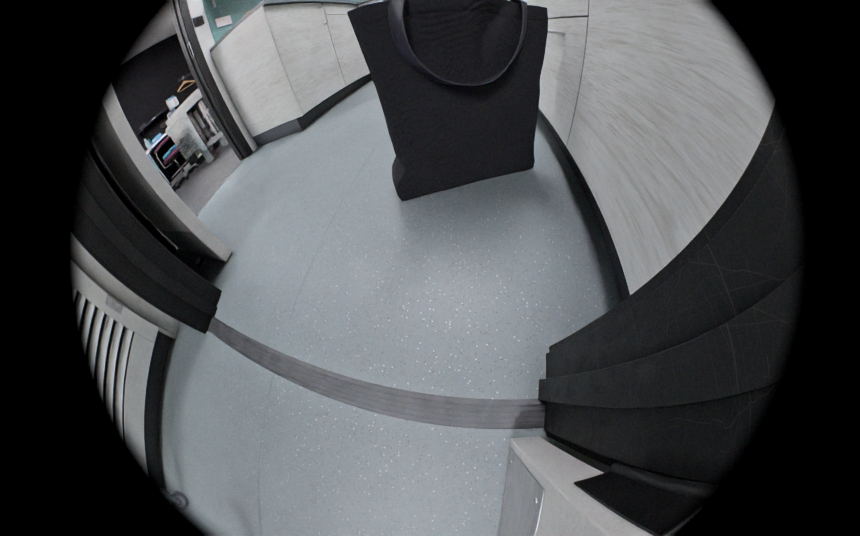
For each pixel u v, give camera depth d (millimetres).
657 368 70
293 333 358
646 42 99
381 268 426
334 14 896
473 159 486
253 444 211
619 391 98
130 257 137
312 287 416
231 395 269
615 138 241
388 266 427
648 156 175
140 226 169
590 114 301
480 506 164
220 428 213
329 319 371
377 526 142
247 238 552
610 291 334
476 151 470
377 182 597
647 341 94
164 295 237
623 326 126
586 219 439
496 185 531
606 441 97
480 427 245
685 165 116
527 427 233
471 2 194
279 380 300
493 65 315
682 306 69
